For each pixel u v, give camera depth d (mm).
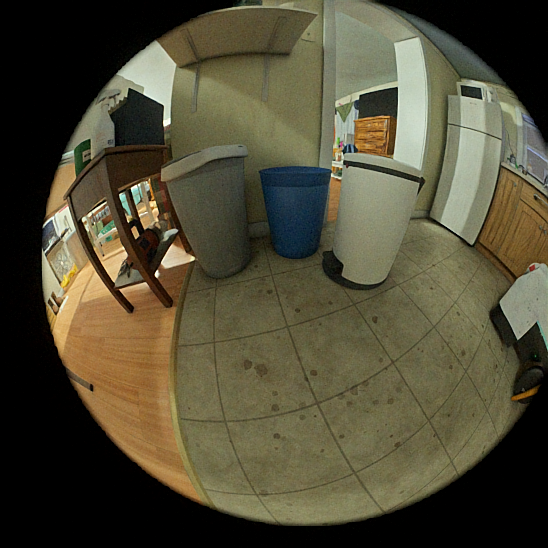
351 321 428
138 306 365
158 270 552
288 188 451
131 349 220
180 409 159
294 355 345
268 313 444
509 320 183
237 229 489
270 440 161
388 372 291
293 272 594
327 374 304
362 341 374
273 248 720
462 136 526
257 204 707
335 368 316
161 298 369
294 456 130
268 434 173
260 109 425
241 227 507
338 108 2561
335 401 247
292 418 213
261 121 465
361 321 426
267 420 203
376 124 1591
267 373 300
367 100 1606
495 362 162
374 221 386
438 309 432
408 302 473
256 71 280
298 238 586
